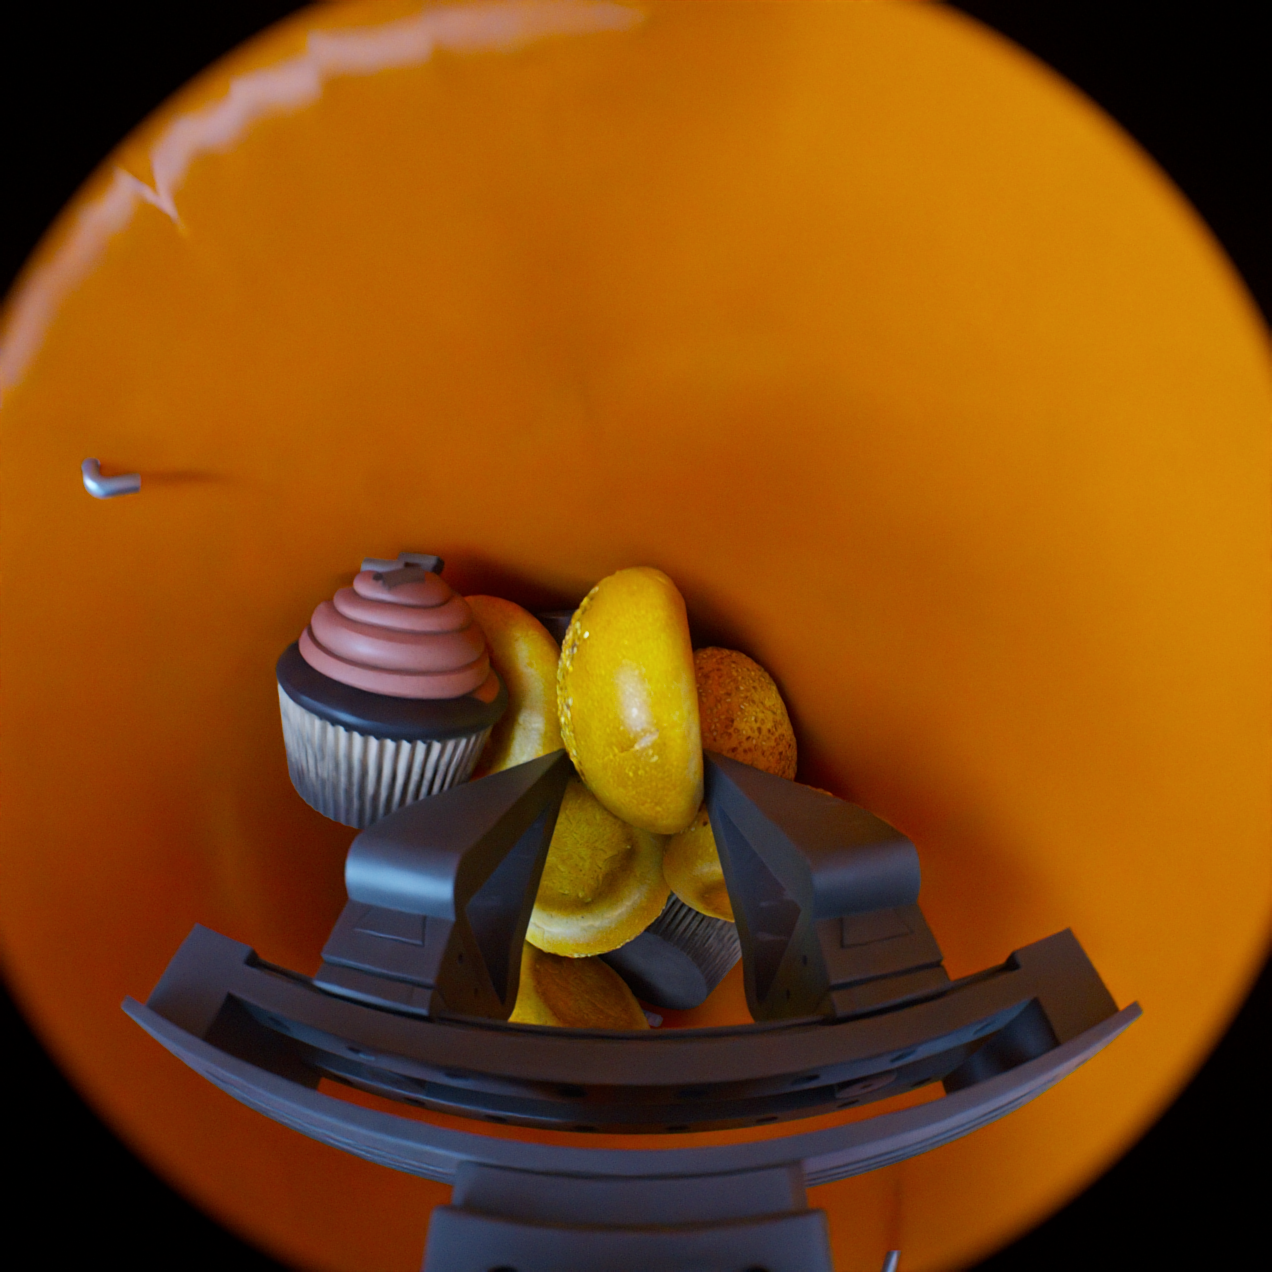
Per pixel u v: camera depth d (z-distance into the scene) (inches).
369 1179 2.58
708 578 6.62
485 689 4.80
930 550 3.43
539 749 5.64
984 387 2.03
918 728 4.92
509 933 3.61
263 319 2.01
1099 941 2.17
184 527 2.83
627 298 2.57
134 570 2.58
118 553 2.35
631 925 5.88
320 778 3.91
